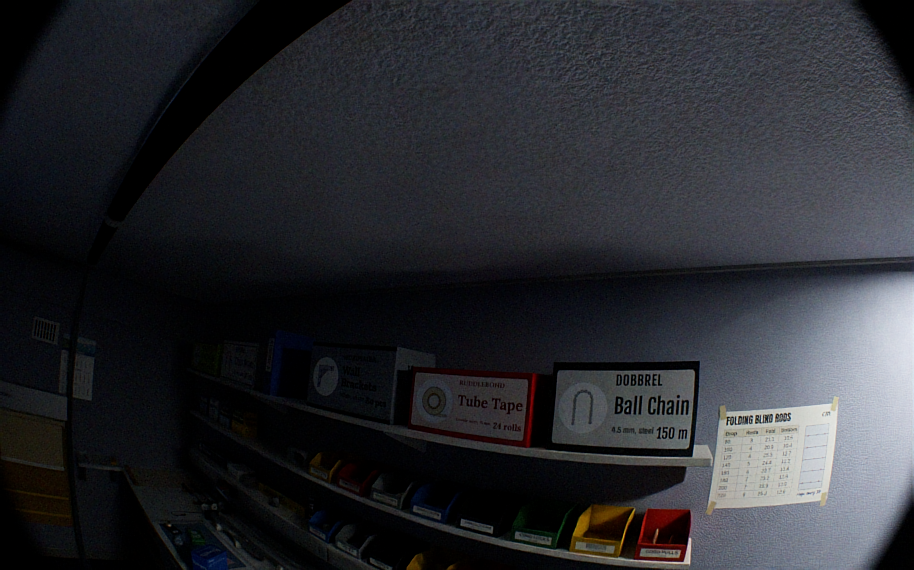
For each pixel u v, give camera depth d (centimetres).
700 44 32.8
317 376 147.2
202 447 216.7
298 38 36.8
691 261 101.9
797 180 51.7
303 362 179.4
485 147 63.6
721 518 83.4
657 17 31.1
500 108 53.0
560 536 93.5
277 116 55.9
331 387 141.8
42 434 138.3
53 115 41.2
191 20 32.2
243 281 184.6
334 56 43.2
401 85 49.3
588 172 67.0
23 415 125.4
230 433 188.8
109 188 77.5
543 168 68.0
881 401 61.2
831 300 79.1
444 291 156.2
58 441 149.0
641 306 115.1
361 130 60.6
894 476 50.4
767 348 89.6
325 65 44.8
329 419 174.2
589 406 93.1
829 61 25.2
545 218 88.6
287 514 154.6
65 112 41.8
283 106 53.4
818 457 70.8
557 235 97.4
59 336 169.8
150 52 35.6
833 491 63.9
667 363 84.9
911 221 45.3
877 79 22.4
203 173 74.1
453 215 92.2
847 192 48.3
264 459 197.0
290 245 122.7
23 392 127.9
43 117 40.4
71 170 64.1
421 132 60.7
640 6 30.3
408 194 83.2
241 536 165.3
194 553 112.4
